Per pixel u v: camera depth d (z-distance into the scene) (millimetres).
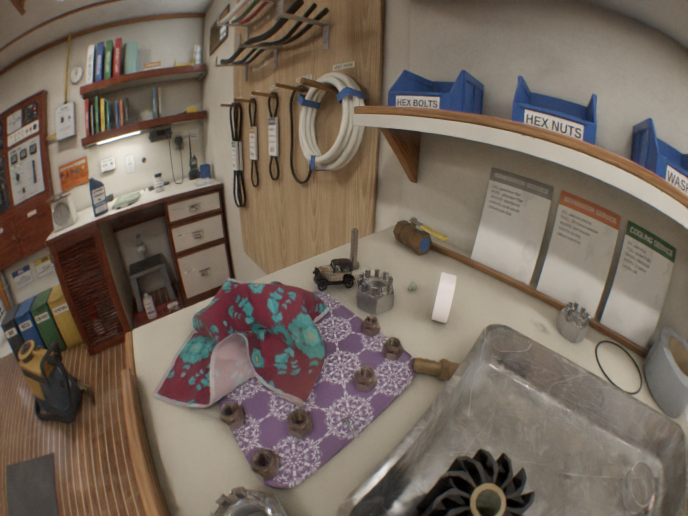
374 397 210
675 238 145
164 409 177
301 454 163
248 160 1152
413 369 230
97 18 732
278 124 880
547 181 329
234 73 1095
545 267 340
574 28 199
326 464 161
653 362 142
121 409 909
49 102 754
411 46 442
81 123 1039
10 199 629
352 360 247
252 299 261
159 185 1424
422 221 548
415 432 146
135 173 1498
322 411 197
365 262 431
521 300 339
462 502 91
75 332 1128
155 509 91
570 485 106
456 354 257
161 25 1205
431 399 211
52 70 670
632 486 63
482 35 330
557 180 314
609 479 87
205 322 232
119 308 1252
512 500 84
